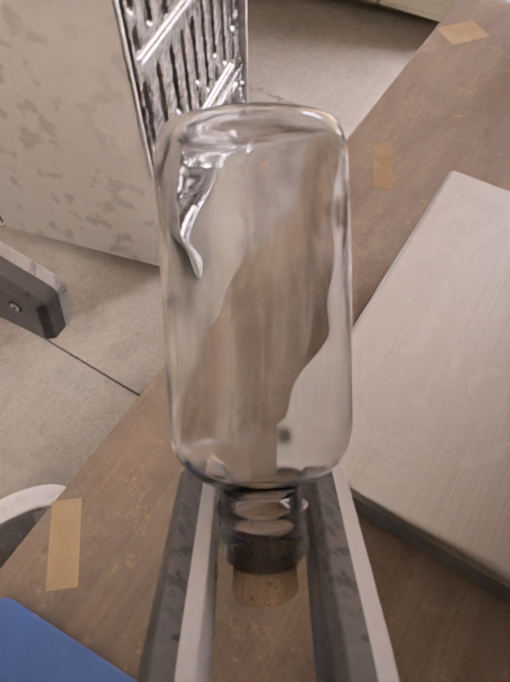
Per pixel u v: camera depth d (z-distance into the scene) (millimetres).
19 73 1188
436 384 411
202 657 91
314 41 2347
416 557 419
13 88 1229
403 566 415
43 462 1347
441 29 817
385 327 439
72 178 1422
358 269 571
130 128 1217
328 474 126
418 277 466
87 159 1344
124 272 1669
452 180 530
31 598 404
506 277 466
